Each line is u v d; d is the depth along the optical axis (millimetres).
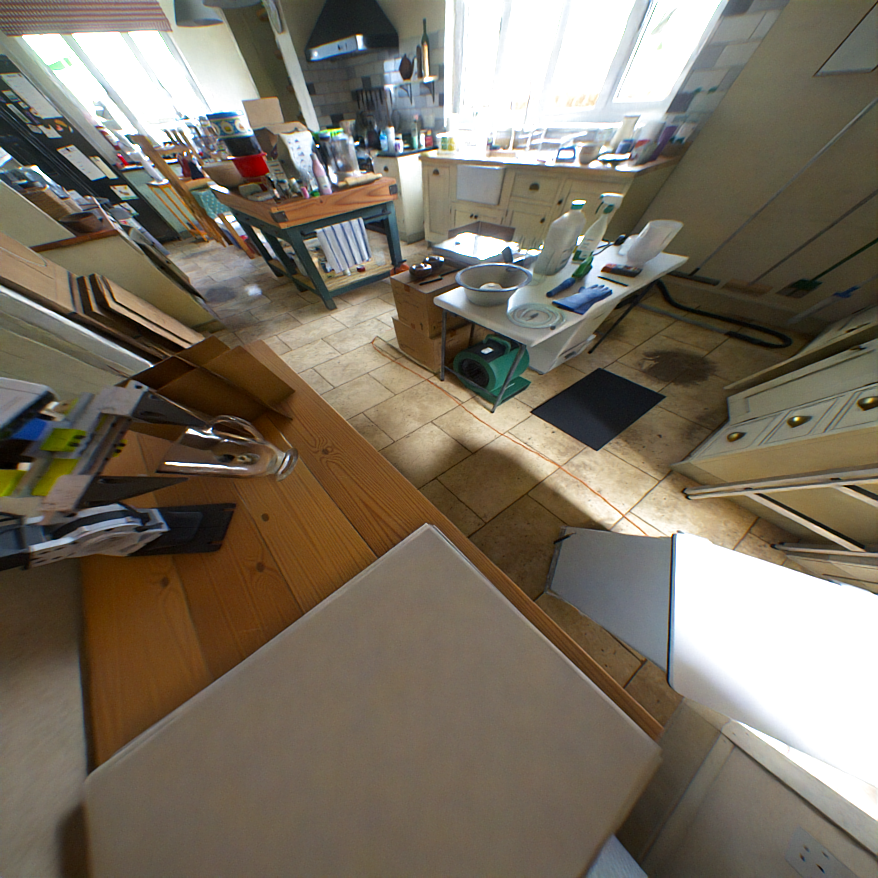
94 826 276
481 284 1030
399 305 1343
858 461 720
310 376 1830
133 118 3257
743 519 1079
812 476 769
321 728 307
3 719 309
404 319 1420
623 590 636
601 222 968
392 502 501
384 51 2279
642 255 1018
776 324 1807
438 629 355
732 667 435
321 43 2247
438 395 1630
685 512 1111
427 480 1285
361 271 2366
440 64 2071
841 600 477
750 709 406
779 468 882
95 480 216
